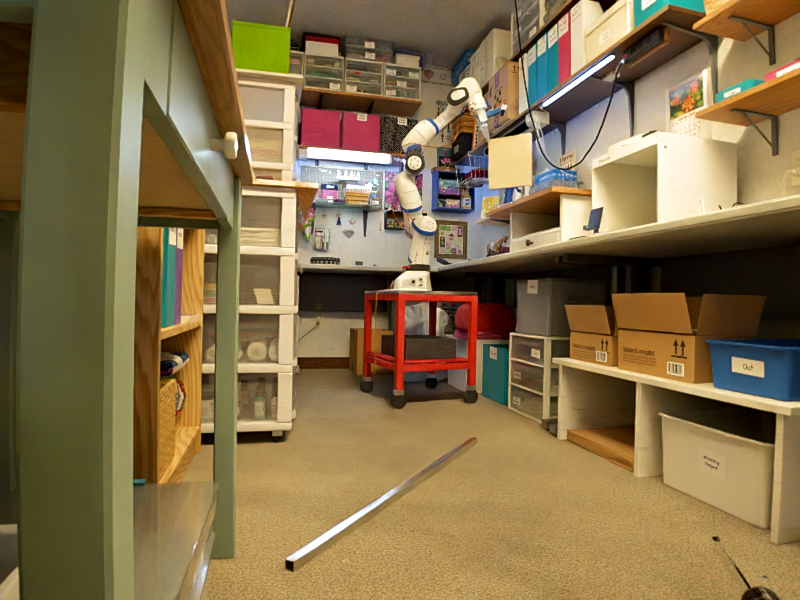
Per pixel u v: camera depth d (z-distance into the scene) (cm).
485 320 282.6
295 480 137.4
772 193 159.9
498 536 106.0
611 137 242.5
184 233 158.2
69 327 21.1
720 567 92.2
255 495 125.8
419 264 256.4
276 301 175.5
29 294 20.7
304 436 182.5
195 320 149.6
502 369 248.0
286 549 98.5
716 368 121.8
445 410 232.1
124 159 22.7
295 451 164.0
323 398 254.6
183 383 157.9
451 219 390.8
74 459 21.1
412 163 247.1
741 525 110.4
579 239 166.4
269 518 112.6
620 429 183.4
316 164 361.8
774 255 151.5
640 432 143.4
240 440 174.9
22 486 20.6
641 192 200.3
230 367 94.4
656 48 183.7
